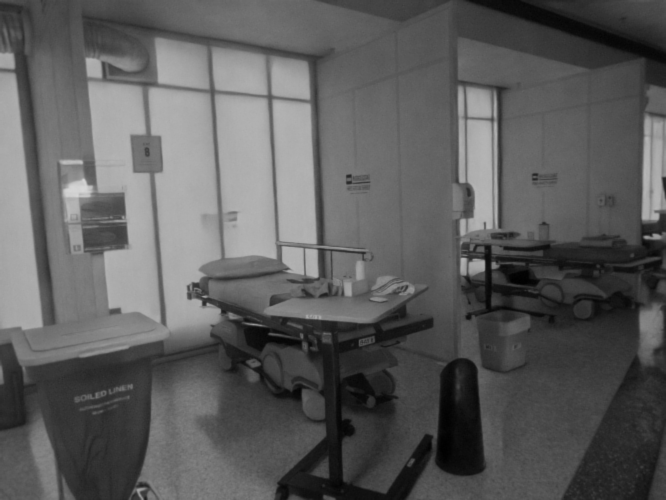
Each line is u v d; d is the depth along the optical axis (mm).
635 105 5448
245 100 4533
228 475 2420
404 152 4070
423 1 4240
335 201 4907
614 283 5067
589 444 2566
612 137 5675
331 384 2082
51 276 3582
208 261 4413
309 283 3540
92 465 1721
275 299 3098
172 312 4245
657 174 10106
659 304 5537
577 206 6079
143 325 1828
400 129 4081
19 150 3514
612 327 4703
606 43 6145
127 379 1743
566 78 6031
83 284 2494
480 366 3795
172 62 4118
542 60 5492
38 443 2841
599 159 5814
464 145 6419
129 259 4008
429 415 2986
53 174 2986
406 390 3387
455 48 3588
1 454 2729
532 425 2802
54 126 2765
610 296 4889
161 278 4169
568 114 6058
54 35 2465
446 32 3607
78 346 1604
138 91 3970
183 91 4187
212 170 4384
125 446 1773
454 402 2329
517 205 6745
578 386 3329
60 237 3004
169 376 3870
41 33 2804
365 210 4545
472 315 5401
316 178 5053
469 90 6412
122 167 3933
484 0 4671
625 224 5652
